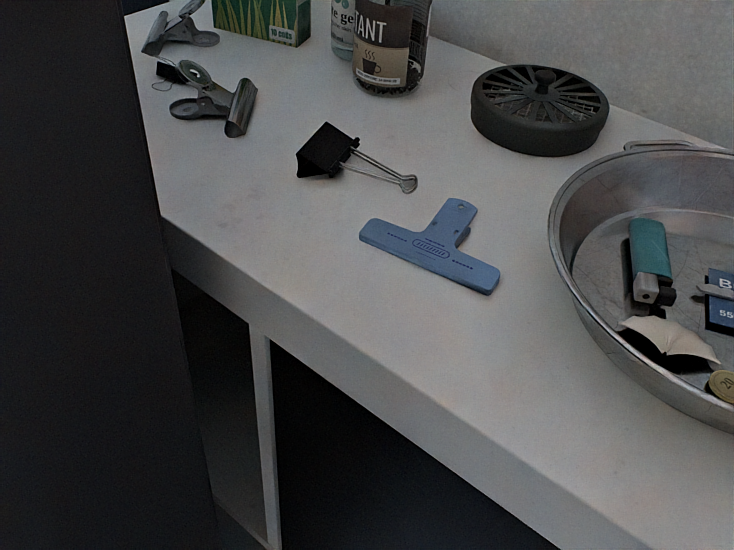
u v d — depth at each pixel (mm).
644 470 349
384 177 516
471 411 370
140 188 345
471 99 588
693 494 340
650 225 473
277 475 607
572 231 463
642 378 376
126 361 399
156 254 376
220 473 763
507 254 469
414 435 406
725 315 428
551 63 678
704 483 345
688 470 350
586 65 655
